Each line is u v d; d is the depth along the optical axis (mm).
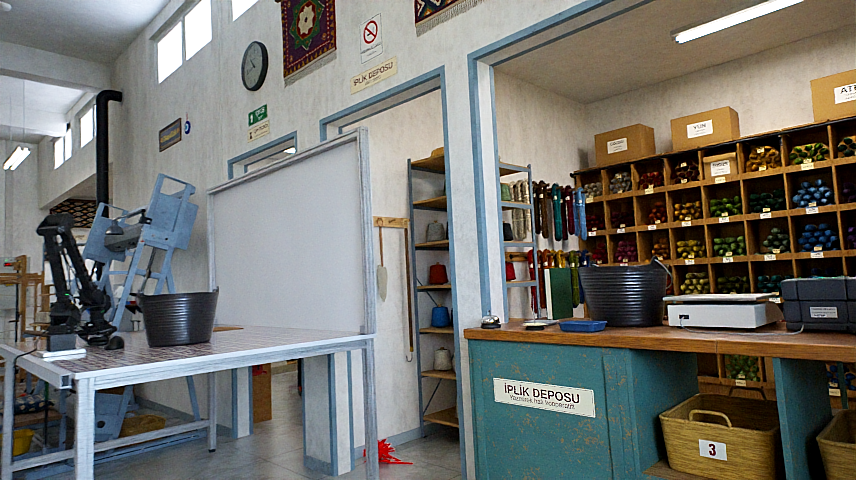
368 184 2488
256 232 3360
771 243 4496
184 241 4161
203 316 2383
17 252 9301
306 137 3384
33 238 9473
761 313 1708
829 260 4408
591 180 5897
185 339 2330
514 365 2035
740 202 4692
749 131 4837
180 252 4844
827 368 4202
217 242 3807
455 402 4080
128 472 3386
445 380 4026
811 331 1617
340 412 3162
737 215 4566
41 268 9512
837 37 4419
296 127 3473
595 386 1799
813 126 4145
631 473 1708
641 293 1927
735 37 4464
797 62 4602
